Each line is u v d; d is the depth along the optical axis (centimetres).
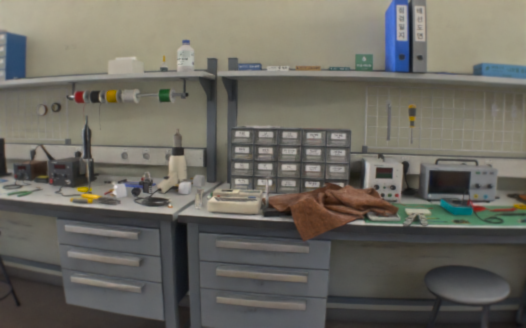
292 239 124.7
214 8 183.1
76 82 185.2
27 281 220.2
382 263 183.6
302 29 177.2
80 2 194.9
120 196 148.5
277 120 184.4
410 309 183.7
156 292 135.8
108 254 136.3
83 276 138.9
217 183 184.5
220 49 185.0
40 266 212.2
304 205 121.4
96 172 204.5
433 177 145.4
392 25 148.3
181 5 185.7
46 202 137.0
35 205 137.7
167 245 133.0
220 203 128.1
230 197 134.9
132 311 138.8
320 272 124.3
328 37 175.6
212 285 131.5
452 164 152.9
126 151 190.0
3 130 213.2
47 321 176.4
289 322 128.3
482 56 163.9
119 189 148.3
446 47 166.6
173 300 135.5
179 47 188.4
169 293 135.3
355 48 174.1
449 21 164.7
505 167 159.6
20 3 201.9
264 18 179.6
